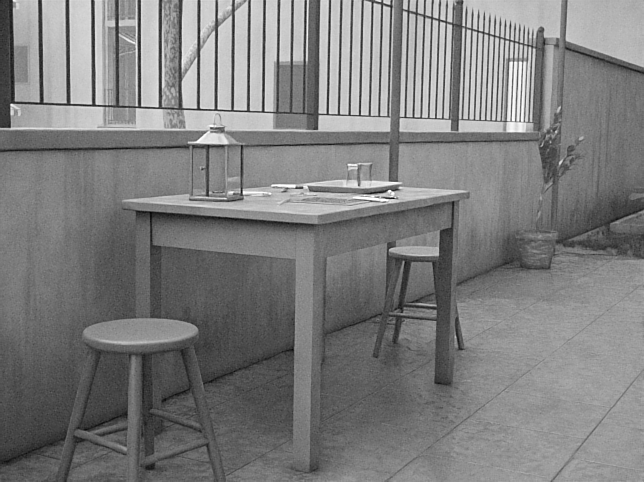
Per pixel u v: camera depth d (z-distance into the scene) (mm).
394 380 3671
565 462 2809
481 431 3079
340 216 2663
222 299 3639
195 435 2981
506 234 6784
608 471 2743
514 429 3106
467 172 5965
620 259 7227
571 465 2785
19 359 2737
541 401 3431
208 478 2625
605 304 5357
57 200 2824
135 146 3092
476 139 6008
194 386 2439
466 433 3056
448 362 3618
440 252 3591
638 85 10776
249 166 3737
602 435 3064
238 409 3260
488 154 6300
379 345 4023
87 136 2888
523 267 6688
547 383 3674
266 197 3076
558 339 4444
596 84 8925
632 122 10626
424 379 3695
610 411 3327
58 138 2781
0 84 2702
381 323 4023
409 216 3197
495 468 2748
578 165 8536
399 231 3132
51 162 2791
